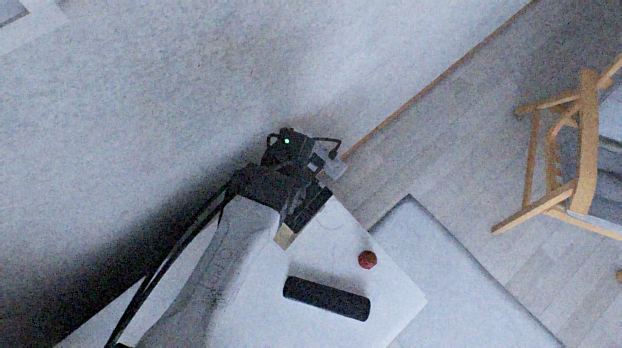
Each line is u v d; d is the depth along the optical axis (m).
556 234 1.767
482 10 1.575
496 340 1.578
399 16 0.983
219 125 0.754
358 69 1.070
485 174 1.874
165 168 0.735
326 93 1.037
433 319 1.601
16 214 0.543
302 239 0.775
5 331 0.794
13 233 0.571
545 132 1.978
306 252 0.764
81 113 0.483
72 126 0.489
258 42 0.632
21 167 0.483
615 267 1.716
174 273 0.741
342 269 0.754
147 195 0.768
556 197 1.361
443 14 1.238
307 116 1.071
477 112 2.013
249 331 0.705
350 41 0.887
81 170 0.567
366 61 1.066
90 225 0.704
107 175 0.622
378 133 1.946
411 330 1.581
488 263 1.705
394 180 1.847
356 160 1.883
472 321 1.603
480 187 1.847
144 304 0.718
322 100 1.057
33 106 0.427
